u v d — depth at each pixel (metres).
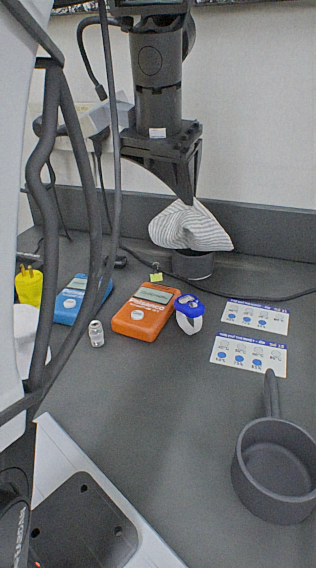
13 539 0.138
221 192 0.575
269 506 0.238
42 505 0.239
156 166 0.453
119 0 0.330
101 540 0.221
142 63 0.349
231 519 0.255
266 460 0.288
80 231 0.694
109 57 0.318
